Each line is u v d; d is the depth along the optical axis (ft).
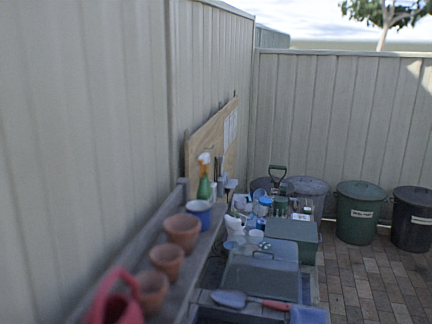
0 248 1.931
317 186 11.229
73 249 2.620
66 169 2.440
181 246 3.299
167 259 3.124
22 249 2.202
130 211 3.634
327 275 9.876
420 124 11.291
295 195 11.132
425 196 10.612
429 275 9.959
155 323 2.605
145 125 3.677
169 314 2.691
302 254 6.047
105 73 2.827
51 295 2.483
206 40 5.873
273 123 12.345
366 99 11.360
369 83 11.185
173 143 4.476
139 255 3.159
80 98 2.621
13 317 2.076
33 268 2.290
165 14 3.980
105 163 2.996
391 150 11.749
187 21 4.737
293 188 9.772
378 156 11.847
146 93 3.784
